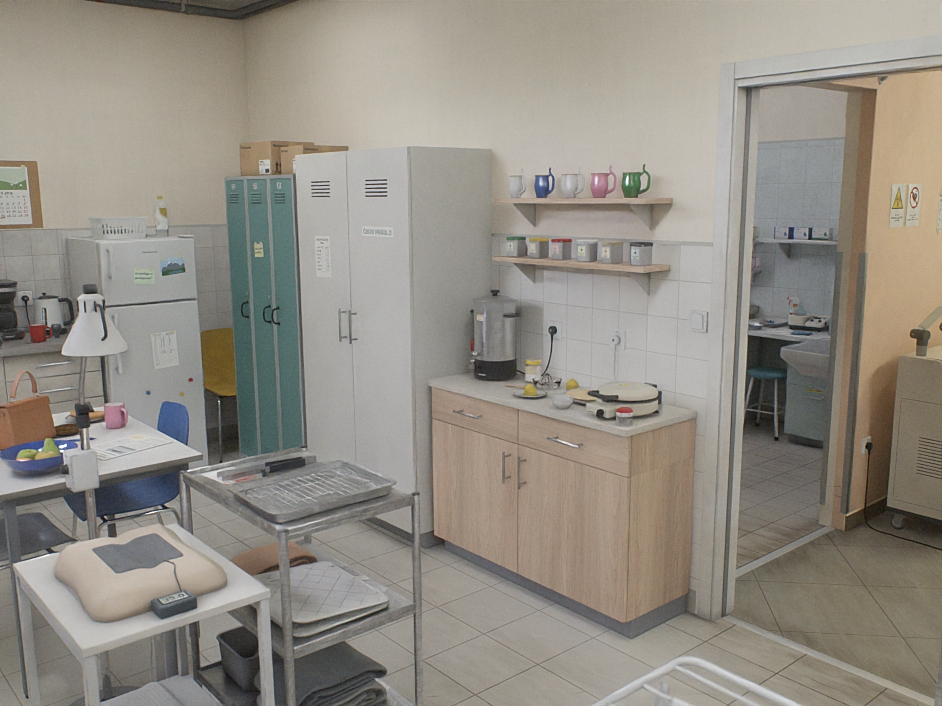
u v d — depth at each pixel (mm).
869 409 4432
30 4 5036
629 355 3671
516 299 3993
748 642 3342
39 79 5118
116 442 3388
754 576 3916
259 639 2212
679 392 3497
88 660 1920
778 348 6436
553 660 3223
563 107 3782
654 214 3483
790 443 5987
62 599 2143
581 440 3359
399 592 3783
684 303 3426
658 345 3548
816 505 4798
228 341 6021
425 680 3096
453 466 4000
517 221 4087
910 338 4631
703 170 3286
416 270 3969
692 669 3155
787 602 3666
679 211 3391
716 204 3247
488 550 3880
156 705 2498
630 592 3308
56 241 5285
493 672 3145
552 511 3532
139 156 5544
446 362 4156
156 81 5550
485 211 4186
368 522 4596
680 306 3442
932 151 4501
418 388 4067
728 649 3292
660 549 3396
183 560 2198
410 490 4153
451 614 3582
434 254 4023
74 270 5252
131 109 5475
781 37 2986
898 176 4295
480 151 4117
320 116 5282
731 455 3424
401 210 3934
